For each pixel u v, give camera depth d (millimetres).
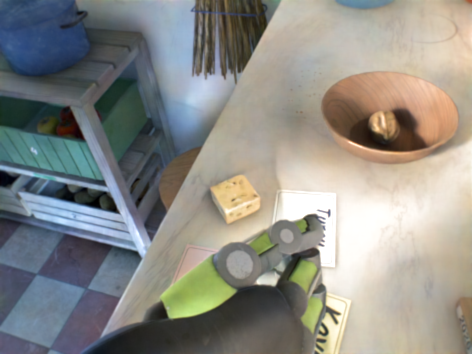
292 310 188
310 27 660
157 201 1489
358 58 587
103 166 1071
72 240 1479
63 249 1455
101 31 1129
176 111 1315
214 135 501
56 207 1376
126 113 1200
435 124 449
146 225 1419
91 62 1020
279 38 645
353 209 406
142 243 1319
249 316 176
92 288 1338
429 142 438
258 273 195
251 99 543
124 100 1179
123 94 1178
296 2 724
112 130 1148
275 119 511
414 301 337
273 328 178
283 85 559
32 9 925
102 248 1443
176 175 1169
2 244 1494
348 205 410
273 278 257
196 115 1299
